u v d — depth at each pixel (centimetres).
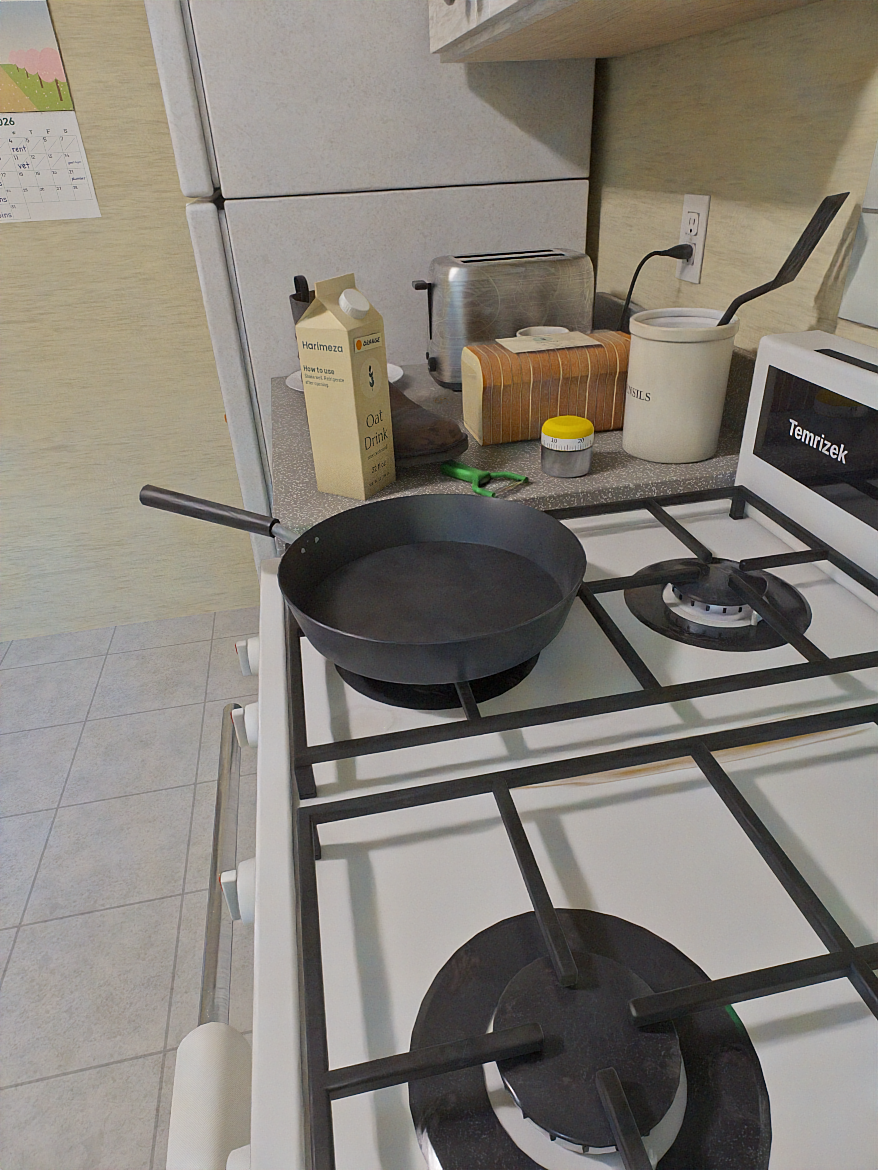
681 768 53.1
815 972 35.9
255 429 142.4
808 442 74.1
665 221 114.5
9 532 213.4
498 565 70.5
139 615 234.5
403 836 48.9
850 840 47.1
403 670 54.5
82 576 224.3
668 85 108.5
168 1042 123.7
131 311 191.4
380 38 115.7
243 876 51.1
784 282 79.5
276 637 68.0
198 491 218.5
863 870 45.2
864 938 41.5
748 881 44.9
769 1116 34.2
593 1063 34.0
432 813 50.5
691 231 107.0
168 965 135.4
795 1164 32.6
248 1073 52.7
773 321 92.3
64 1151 110.8
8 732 192.8
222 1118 47.7
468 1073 36.2
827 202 71.8
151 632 230.5
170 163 177.5
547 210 132.9
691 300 110.3
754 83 89.7
